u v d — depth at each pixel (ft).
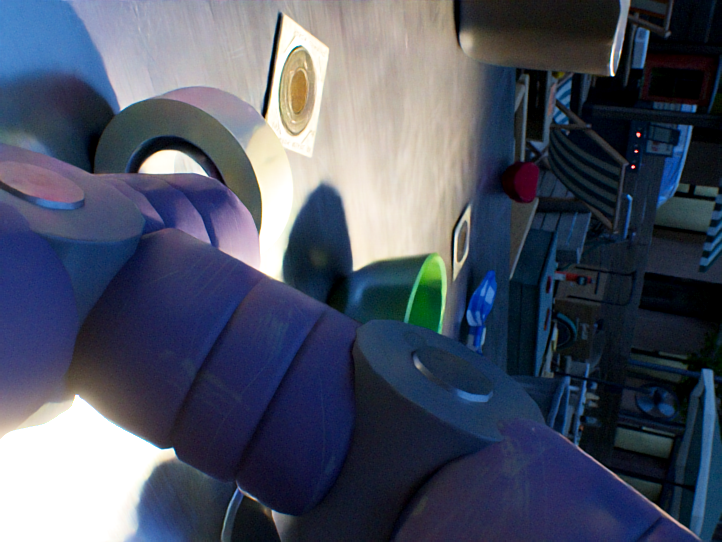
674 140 26.395
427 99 1.814
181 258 0.238
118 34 0.778
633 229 26.983
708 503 29.684
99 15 0.749
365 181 1.511
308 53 1.165
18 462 0.745
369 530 0.223
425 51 1.739
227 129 0.704
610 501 0.205
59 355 0.206
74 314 0.213
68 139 0.736
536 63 1.928
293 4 1.114
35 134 0.697
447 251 2.253
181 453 0.235
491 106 2.496
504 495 0.204
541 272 17.448
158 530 1.003
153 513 0.985
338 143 1.353
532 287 17.267
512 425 0.222
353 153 1.427
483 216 2.669
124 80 0.797
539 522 0.199
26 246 0.199
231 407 0.223
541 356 19.591
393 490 0.218
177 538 1.052
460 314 2.574
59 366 0.209
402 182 1.737
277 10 1.073
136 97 0.819
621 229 30.530
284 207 0.765
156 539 1.002
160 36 0.840
